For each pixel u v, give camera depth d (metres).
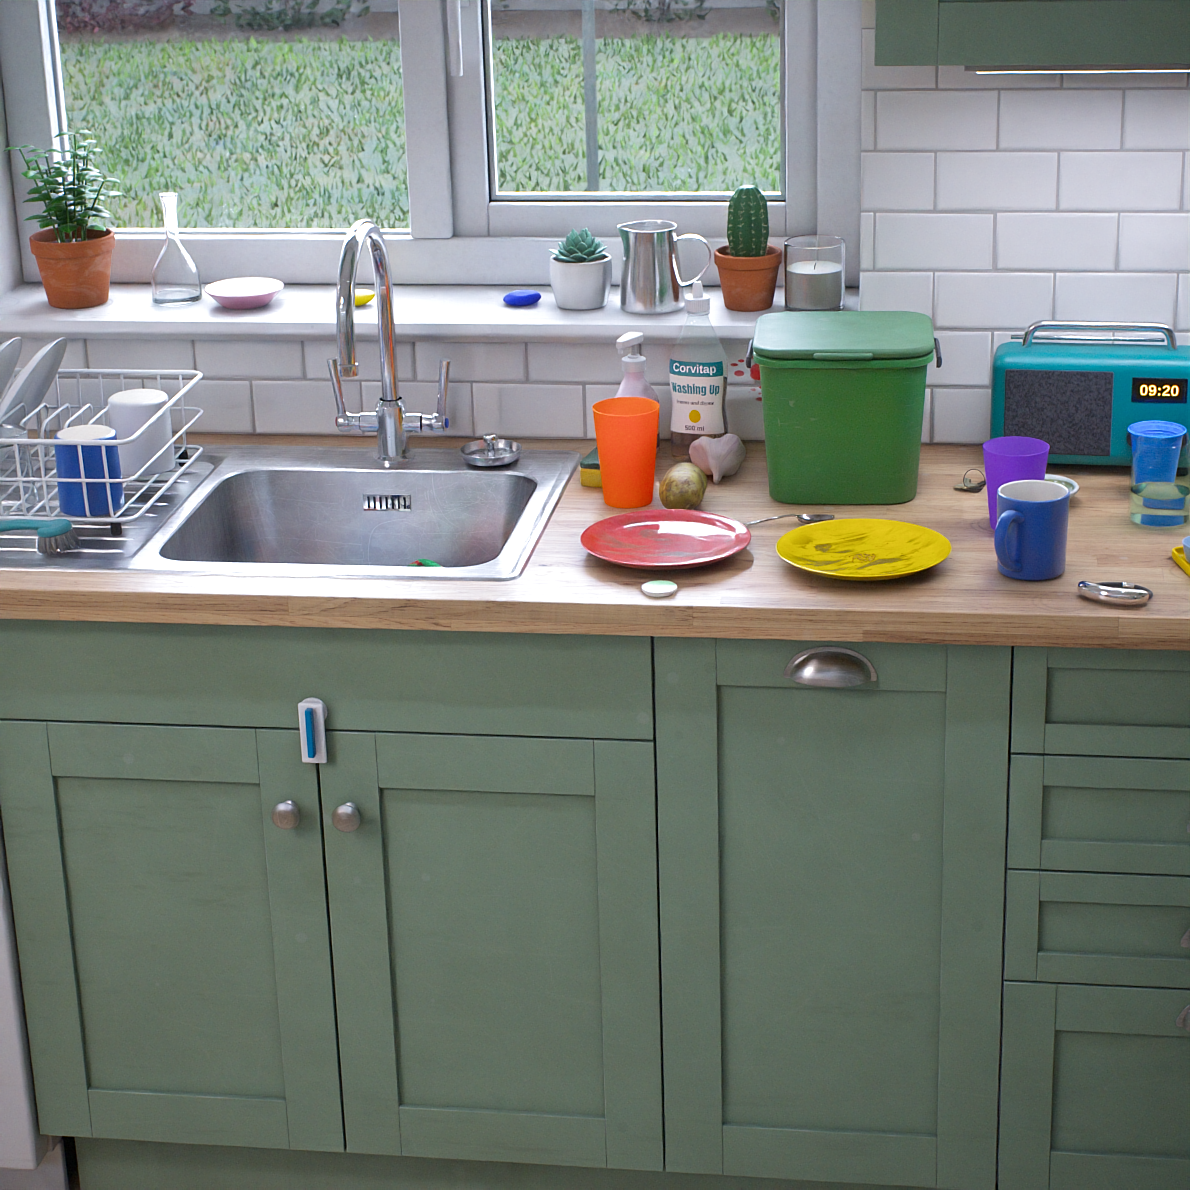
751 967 3.061
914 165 3.266
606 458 3.168
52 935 3.189
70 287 3.534
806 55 3.444
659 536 3.064
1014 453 3.079
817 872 3.004
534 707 2.978
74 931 3.191
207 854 3.123
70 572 3.031
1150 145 3.212
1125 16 2.857
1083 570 2.925
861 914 3.014
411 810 3.059
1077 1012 3.007
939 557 2.934
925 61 2.908
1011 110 3.223
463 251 3.590
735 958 3.060
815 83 3.455
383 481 3.362
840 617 2.838
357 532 3.388
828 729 2.939
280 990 3.165
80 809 3.129
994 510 3.051
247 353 3.495
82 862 3.154
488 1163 3.283
